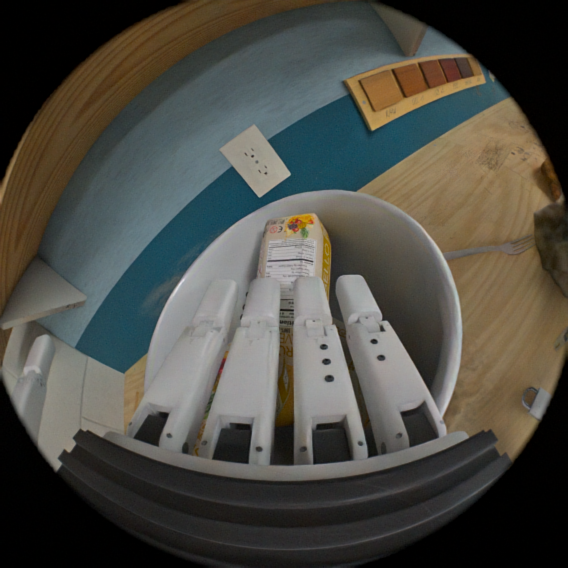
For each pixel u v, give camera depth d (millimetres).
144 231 362
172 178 324
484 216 245
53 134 91
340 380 53
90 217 301
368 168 415
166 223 369
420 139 392
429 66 241
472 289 217
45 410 240
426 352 125
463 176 301
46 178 142
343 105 318
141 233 362
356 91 290
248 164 345
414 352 163
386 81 273
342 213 153
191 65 210
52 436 209
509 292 179
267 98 285
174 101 243
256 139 323
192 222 385
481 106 329
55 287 303
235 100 274
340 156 385
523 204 196
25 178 88
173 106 248
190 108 261
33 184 115
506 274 190
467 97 311
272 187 386
